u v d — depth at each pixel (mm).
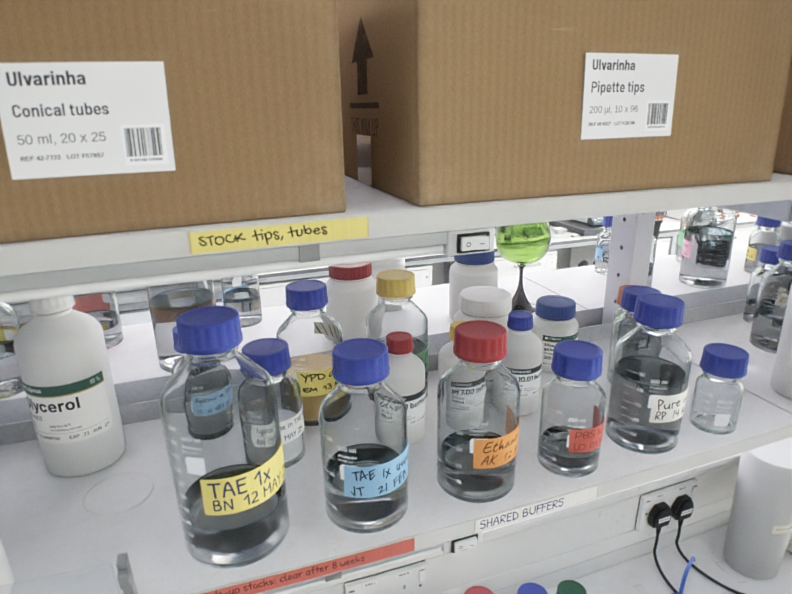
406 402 662
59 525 554
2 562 462
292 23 380
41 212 360
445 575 1005
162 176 380
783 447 1068
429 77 420
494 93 442
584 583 1122
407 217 438
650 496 1120
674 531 1202
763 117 543
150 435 712
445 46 418
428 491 602
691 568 1146
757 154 555
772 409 740
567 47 451
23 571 496
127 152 367
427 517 563
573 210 488
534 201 472
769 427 699
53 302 588
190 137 379
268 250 417
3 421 750
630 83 479
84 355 601
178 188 386
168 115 369
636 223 935
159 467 648
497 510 571
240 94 382
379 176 533
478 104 440
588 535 1106
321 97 401
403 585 974
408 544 538
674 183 530
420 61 415
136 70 354
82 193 365
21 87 335
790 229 1306
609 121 484
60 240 364
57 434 607
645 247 956
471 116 441
